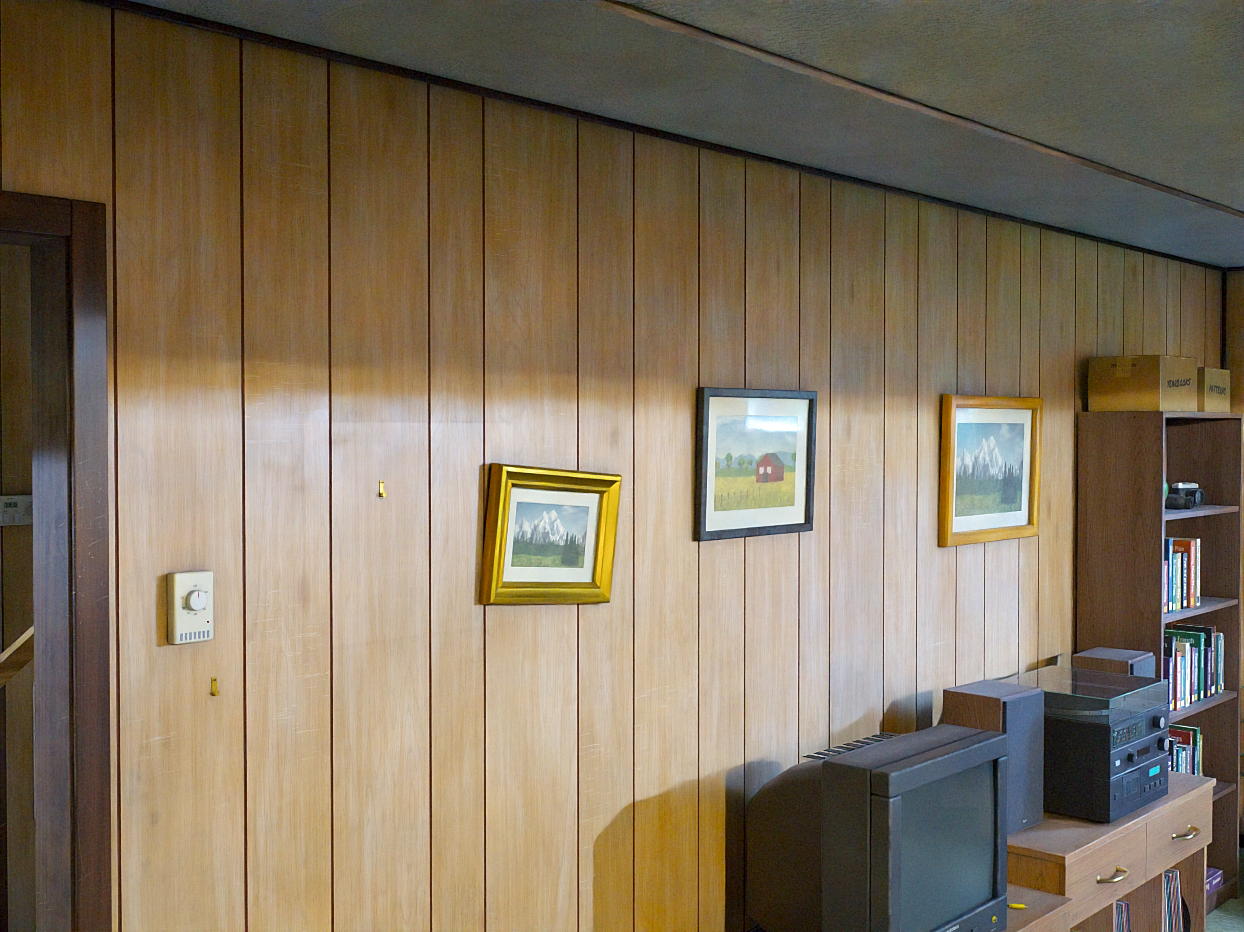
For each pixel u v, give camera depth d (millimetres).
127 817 2195
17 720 4245
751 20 1216
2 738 3085
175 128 2240
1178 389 4671
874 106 2882
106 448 2148
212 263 2293
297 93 2410
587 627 2968
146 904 2222
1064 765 3901
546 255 2862
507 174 2778
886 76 1409
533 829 2857
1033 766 3798
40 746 2191
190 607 2234
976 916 3122
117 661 2182
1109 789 3814
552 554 2874
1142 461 4573
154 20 2210
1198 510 4818
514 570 2796
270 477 2381
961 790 3083
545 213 2858
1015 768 3730
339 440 2486
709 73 2615
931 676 4043
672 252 3157
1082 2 1165
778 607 3479
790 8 1182
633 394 3069
